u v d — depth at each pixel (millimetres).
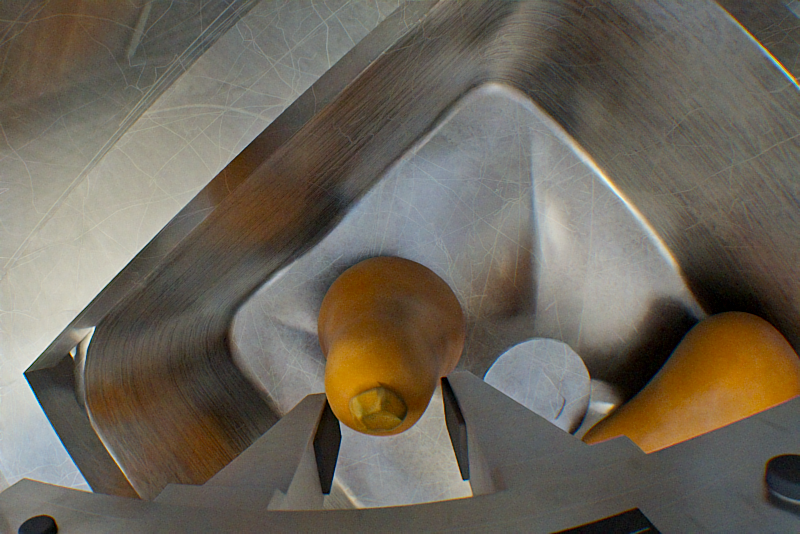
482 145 194
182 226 98
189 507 50
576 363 160
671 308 145
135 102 94
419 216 201
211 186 92
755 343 88
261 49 90
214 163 90
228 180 95
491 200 189
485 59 169
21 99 70
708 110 87
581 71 137
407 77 121
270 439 94
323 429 98
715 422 94
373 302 132
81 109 84
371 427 85
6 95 67
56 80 73
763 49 57
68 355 153
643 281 154
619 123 136
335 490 186
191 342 181
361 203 212
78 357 112
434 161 202
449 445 177
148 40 81
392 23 85
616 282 159
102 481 94
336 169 148
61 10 62
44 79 71
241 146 88
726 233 105
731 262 108
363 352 98
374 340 101
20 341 103
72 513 51
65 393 109
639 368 147
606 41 113
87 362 112
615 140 145
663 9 81
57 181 96
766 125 67
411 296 137
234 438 160
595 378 156
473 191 193
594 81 134
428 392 94
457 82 172
